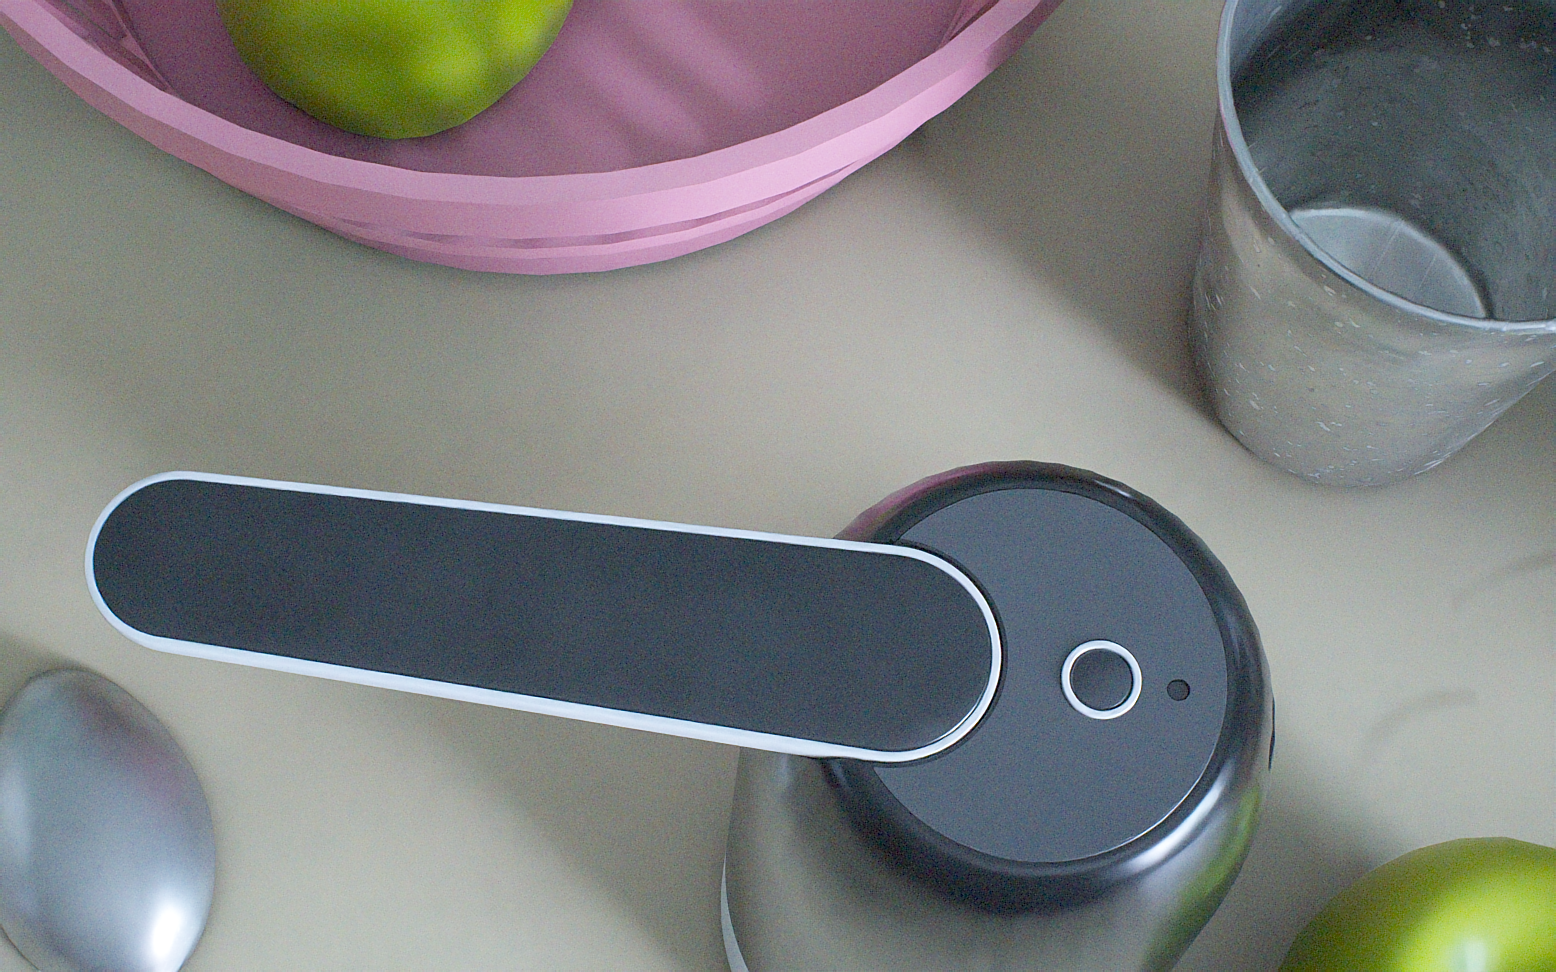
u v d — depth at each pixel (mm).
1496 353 424
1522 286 503
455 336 510
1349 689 493
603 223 441
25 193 516
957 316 515
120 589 350
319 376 506
